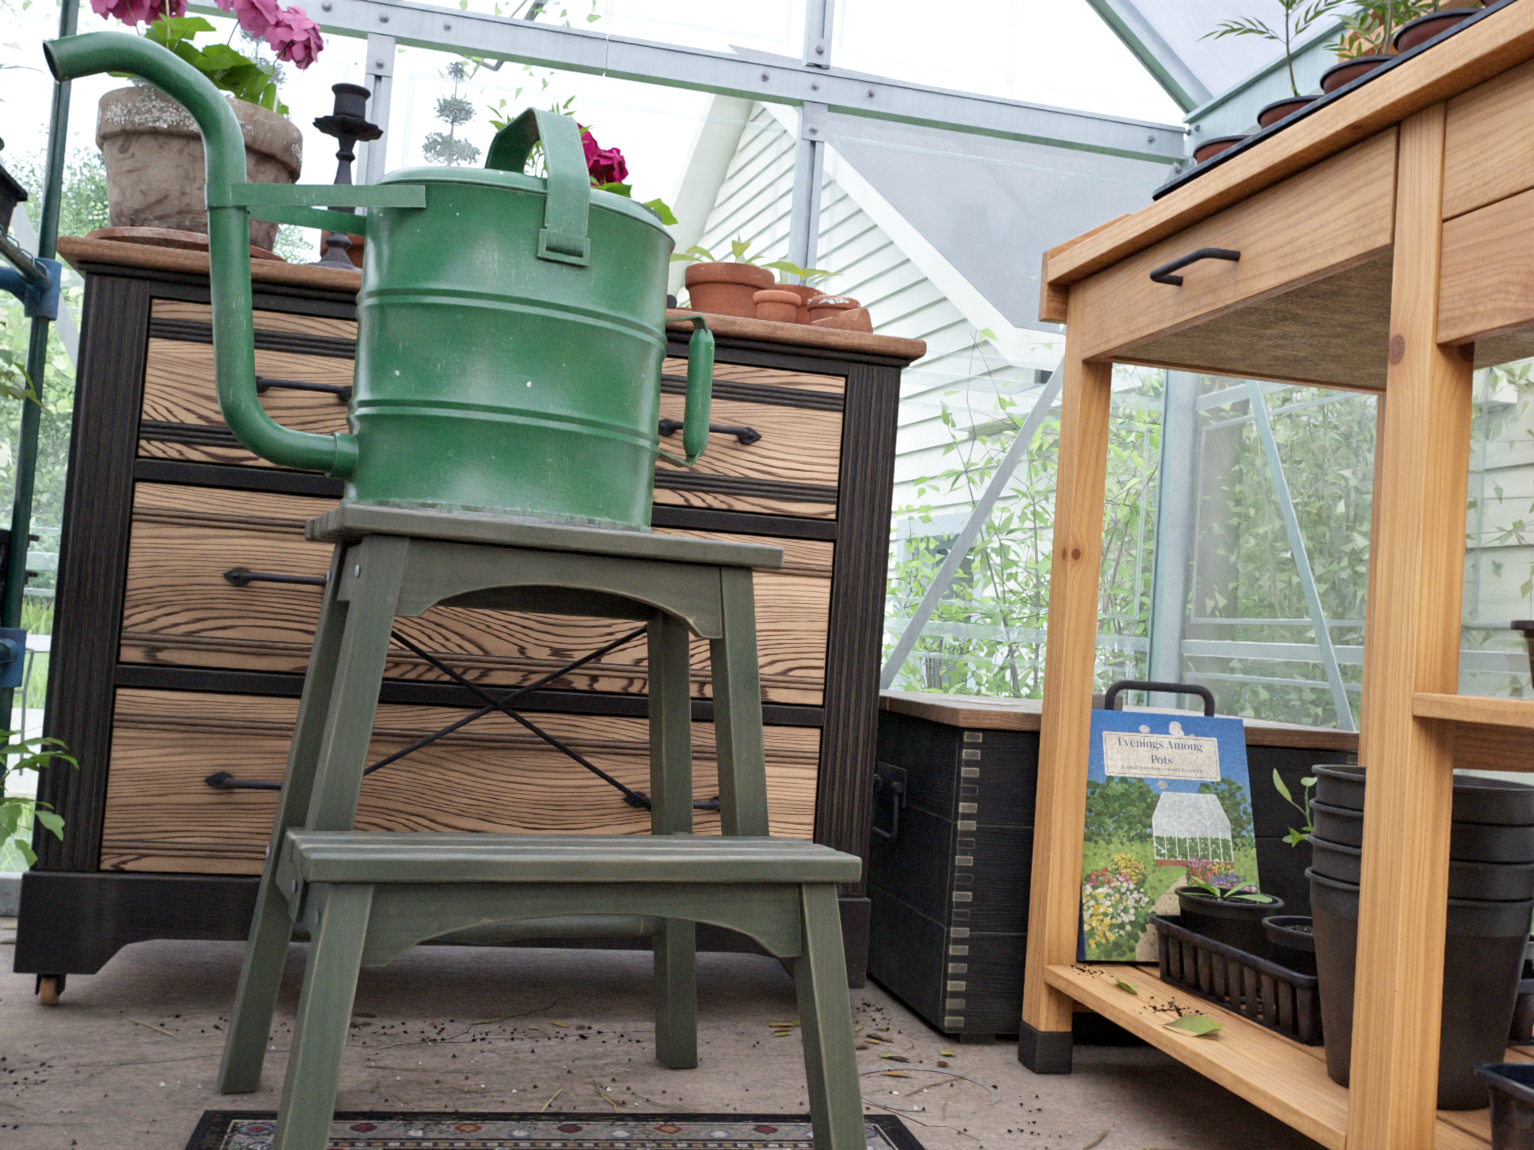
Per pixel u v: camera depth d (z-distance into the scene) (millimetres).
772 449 1654
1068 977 1464
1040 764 1564
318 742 1291
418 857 1020
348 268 1566
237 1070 1274
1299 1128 1075
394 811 1551
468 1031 1518
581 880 1067
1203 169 1419
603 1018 1606
